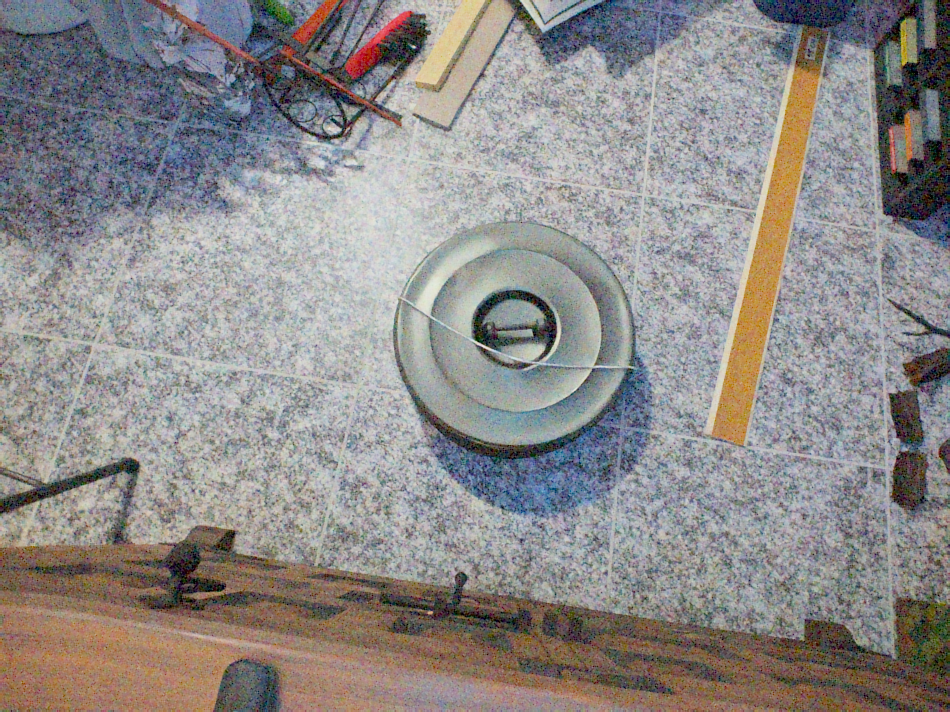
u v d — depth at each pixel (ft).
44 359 3.371
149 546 2.479
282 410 3.343
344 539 3.156
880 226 3.853
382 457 3.289
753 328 3.566
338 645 0.771
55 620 0.710
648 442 3.375
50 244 3.579
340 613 1.575
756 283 3.654
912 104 3.744
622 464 3.332
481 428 2.944
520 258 3.225
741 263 3.732
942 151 3.383
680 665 1.676
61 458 3.215
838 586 3.186
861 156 4.007
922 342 3.625
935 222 3.881
